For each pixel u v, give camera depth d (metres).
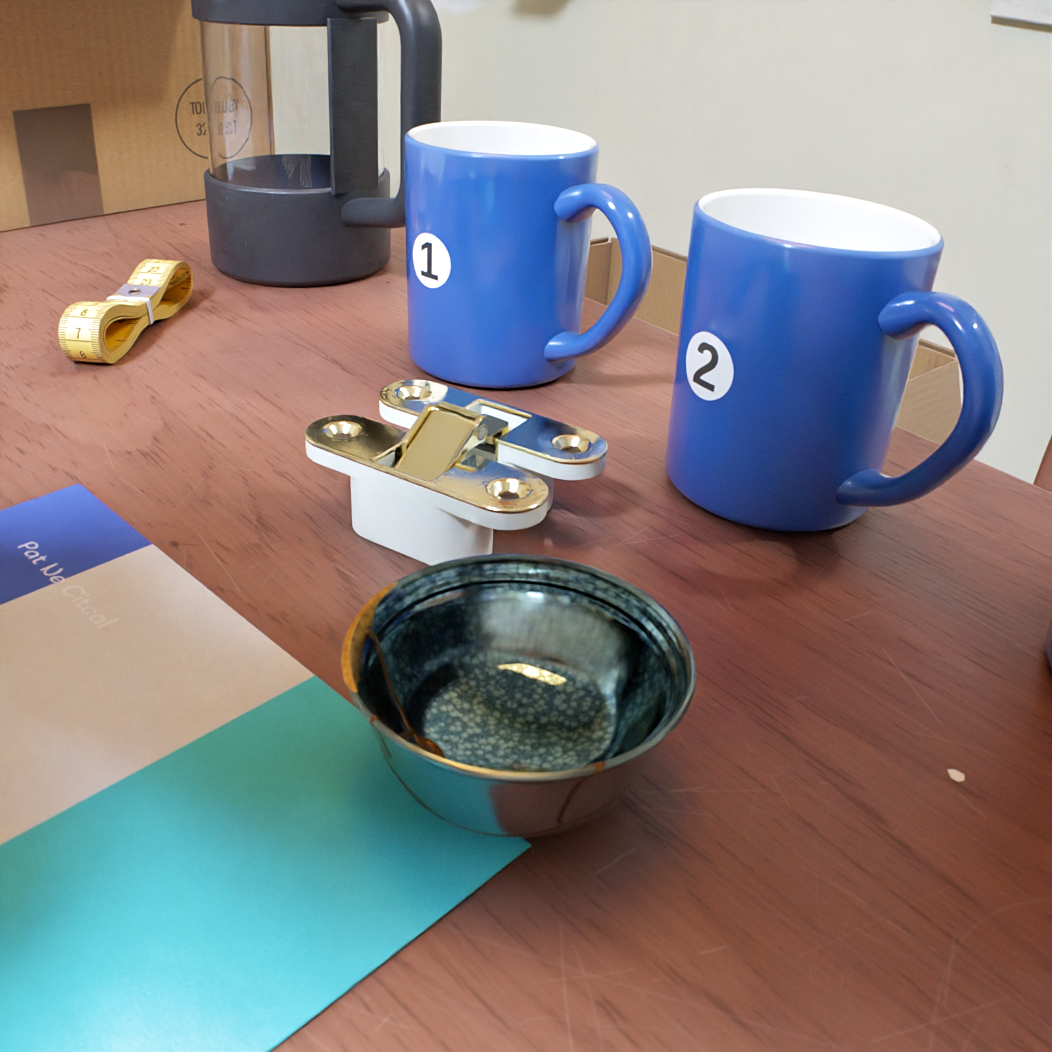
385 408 0.332
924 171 1.016
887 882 0.206
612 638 0.235
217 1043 0.165
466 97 1.521
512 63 1.422
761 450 0.310
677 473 0.339
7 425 0.361
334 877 0.198
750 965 0.187
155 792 0.213
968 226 0.999
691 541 0.319
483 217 0.370
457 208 0.371
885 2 0.986
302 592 0.282
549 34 1.350
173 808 0.210
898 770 0.235
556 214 0.377
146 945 0.181
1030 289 0.971
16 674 0.243
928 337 1.073
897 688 0.262
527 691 0.235
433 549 0.294
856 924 0.196
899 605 0.295
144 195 0.633
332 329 0.463
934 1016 0.179
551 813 0.192
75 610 0.267
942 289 1.043
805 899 0.201
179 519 0.312
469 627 0.239
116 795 0.212
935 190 1.013
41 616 0.263
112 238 0.576
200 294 0.496
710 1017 0.177
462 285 0.387
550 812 0.191
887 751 0.241
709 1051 0.171
